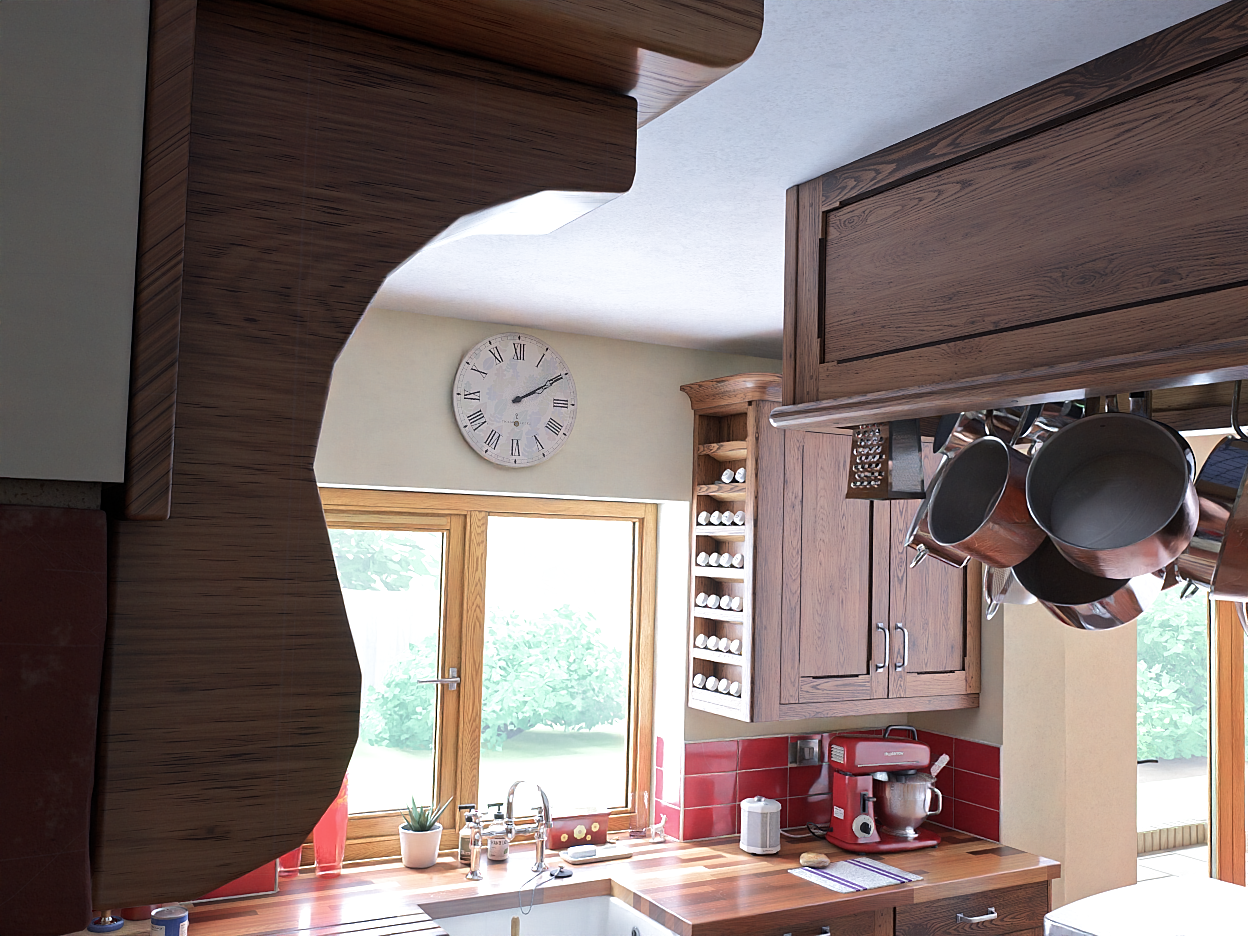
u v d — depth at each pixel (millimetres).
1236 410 1708
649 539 3780
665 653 3712
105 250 304
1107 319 1416
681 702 3611
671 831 3609
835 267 1901
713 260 2531
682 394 3642
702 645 3543
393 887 3023
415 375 3205
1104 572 1501
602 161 423
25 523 294
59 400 297
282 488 361
